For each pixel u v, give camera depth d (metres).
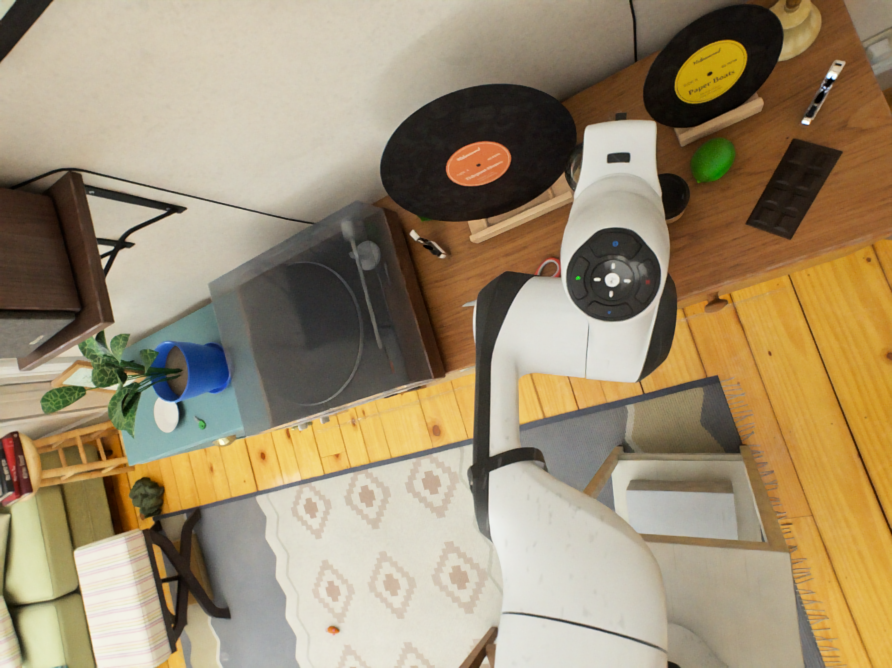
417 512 1.978
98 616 2.288
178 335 1.441
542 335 0.454
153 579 2.236
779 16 0.676
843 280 1.352
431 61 0.707
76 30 0.508
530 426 1.758
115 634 2.235
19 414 2.195
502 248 0.926
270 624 2.363
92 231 0.709
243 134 0.744
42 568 2.451
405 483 1.998
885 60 1.157
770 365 1.433
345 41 0.623
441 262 0.983
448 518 1.916
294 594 2.287
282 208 1.012
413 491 1.982
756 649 0.790
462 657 1.905
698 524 1.299
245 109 0.692
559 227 0.877
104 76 0.571
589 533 0.335
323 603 2.211
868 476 1.341
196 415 1.416
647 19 0.754
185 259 1.113
